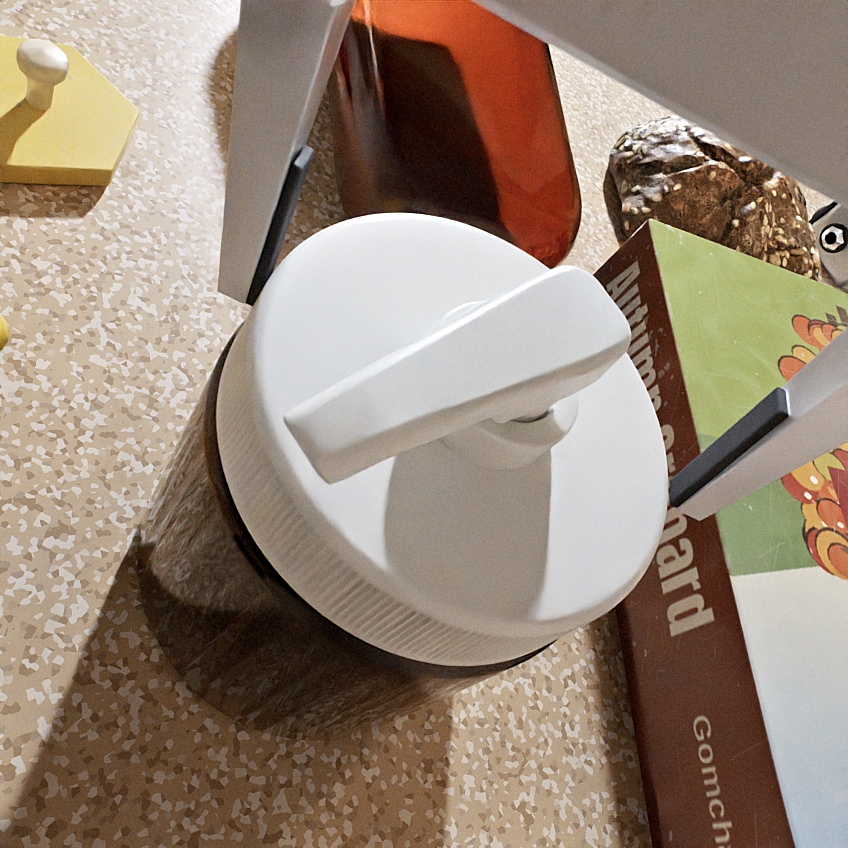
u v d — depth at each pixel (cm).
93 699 18.6
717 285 28.6
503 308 12.9
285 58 11.3
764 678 20.8
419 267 16.2
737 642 21.4
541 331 13.0
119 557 20.4
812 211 47.2
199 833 18.3
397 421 10.8
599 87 42.8
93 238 24.4
